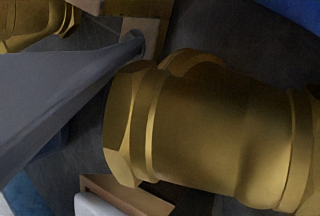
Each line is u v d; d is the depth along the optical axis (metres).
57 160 0.273
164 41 0.163
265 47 0.127
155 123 0.083
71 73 0.062
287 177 0.067
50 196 0.306
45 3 0.173
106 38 0.193
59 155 0.268
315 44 0.111
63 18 0.191
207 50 0.147
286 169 0.067
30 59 0.054
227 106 0.078
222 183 0.079
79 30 0.210
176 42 0.158
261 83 0.085
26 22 0.164
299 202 0.069
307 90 0.077
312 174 0.063
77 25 0.205
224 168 0.076
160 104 0.084
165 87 0.088
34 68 0.054
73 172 0.257
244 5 0.129
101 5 0.103
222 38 0.140
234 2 0.132
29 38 0.182
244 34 0.132
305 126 0.067
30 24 0.168
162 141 0.082
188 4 0.148
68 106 0.066
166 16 0.151
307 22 0.053
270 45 0.125
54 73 0.058
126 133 0.083
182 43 0.156
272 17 0.121
